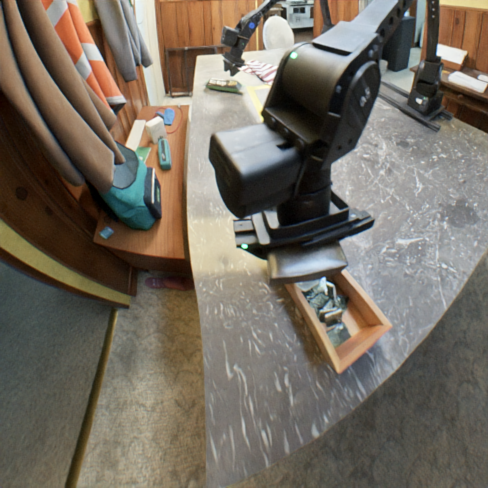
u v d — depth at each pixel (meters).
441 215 0.133
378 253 0.120
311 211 0.123
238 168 0.101
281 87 0.175
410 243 0.108
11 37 0.193
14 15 0.209
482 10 0.779
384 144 0.434
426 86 0.500
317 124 0.145
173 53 2.257
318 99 0.134
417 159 0.336
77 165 0.225
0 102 0.169
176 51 2.269
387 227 0.176
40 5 0.292
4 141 0.127
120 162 0.350
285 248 0.114
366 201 0.266
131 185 0.394
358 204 0.264
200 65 1.118
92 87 0.434
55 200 0.185
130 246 0.242
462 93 0.692
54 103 0.240
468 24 0.891
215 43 2.376
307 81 0.146
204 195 0.319
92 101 0.389
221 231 0.227
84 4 0.731
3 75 0.141
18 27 0.214
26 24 0.259
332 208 0.145
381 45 0.195
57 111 0.237
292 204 0.129
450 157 0.284
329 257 0.090
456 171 0.227
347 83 0.133
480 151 0.232
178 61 2.280
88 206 0.315
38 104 0.206
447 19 1.060
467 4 0.910
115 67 0.967
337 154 0.119
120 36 0.822
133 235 0.302
